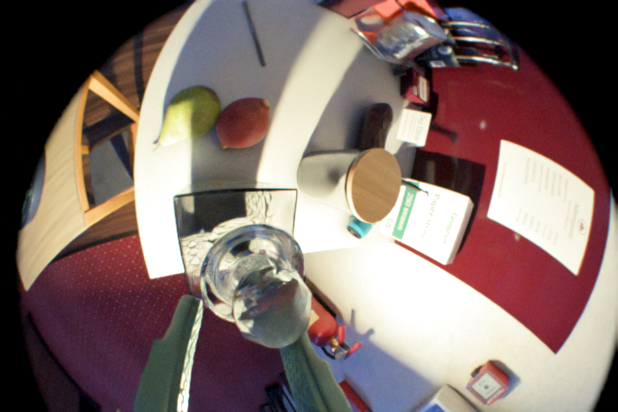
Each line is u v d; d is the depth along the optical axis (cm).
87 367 59.2
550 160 10.9
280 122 23.0
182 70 9.2
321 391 6.3
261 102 14.9
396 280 59.9
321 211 36.6
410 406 58.9
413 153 42.2
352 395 87.4
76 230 12.1
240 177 24.8
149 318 97.8
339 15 9.8
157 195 18.4
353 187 19.9
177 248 24.1
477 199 32.1
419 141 33.4
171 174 18.3
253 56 13.2
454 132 30.5
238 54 11.8
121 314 80.8
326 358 109.3
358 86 24.3
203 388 161.4
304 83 20.2
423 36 8.7
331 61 18.8
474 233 35.0
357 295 77.5
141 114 10.0
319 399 5.9
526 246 23.6
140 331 95.5
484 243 33.2
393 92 28.2
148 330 100.0
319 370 7.3
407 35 10.3
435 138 35.7
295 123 24.3
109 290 69.6
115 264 68.3
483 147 25.7
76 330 49.7
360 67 21.4
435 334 49.4
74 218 10.8
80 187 10.3
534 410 16.3
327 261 91.2
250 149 23.2
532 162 15.9
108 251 62.0
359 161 18.4
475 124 24.5
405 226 42.8
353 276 77.6
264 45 12.3
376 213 24.2
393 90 27.8
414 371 57.1
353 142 31.7
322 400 5.9
